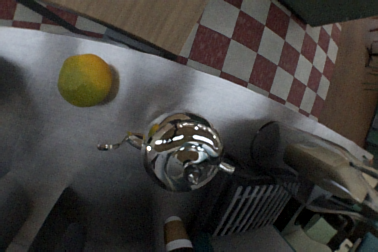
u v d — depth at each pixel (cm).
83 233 8.8
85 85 14.0
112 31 65.4
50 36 14.5
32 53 14.1
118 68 19.8
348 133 248.7
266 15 112.4
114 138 22.8
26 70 14.5
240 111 28.7
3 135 15.1
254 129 31.2
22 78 14.5
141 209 29.0
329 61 158.1
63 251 6.3
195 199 32.6
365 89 225.4
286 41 127.4
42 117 17.6
